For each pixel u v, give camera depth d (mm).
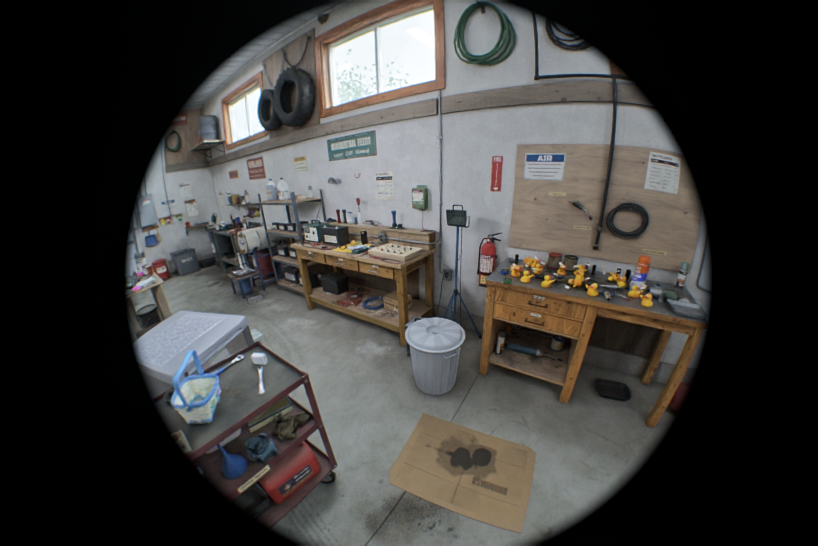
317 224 3010
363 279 3468
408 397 1954
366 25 2257
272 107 3093
